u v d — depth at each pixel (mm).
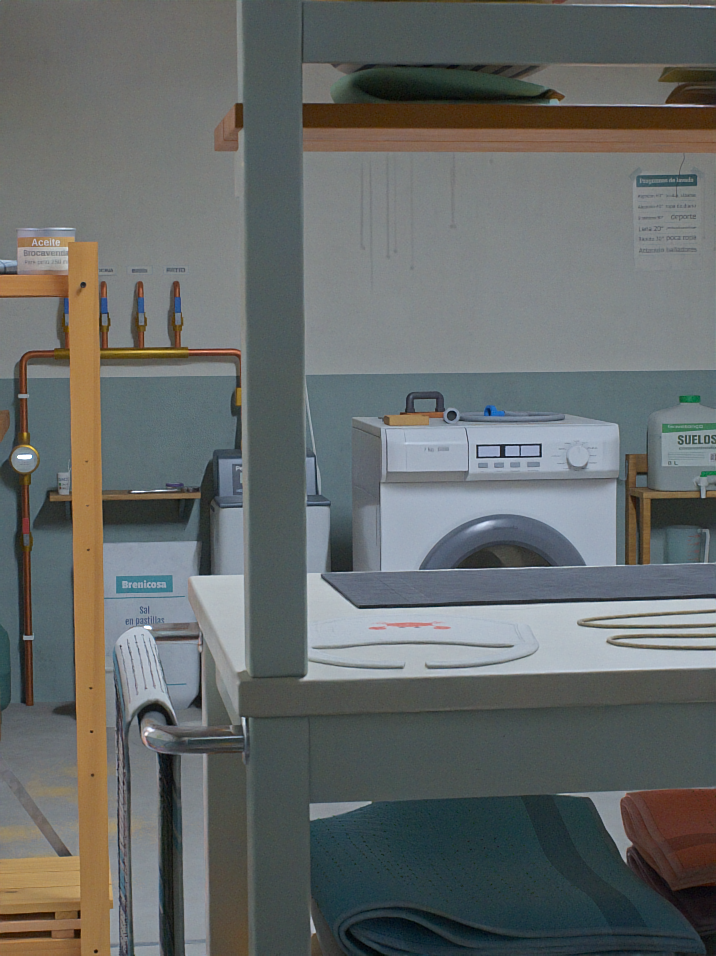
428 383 6193
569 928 1761
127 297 6052
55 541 6077
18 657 6088
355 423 5535
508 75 1697
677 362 6293
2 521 6052
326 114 1546
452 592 2020
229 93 6048
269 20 1533
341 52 1544
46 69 5971
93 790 3302
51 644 6098
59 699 6114
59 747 5461
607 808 4738
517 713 1610
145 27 6000
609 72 6197
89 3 5974
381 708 1574
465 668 1609
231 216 6076
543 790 1617
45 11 5958
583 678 1594
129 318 6058
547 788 1618
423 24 1551
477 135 1616
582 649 1695
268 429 1556
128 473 6091
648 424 6204
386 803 2042
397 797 1602
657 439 6121
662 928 1777
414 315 6172
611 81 6200
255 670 1569
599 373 6262
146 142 6026
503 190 6180
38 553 6073
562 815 2048
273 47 1535
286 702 1564
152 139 6028
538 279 6215
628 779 1626
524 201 6191
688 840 1965
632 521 6261
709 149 1771
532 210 6197
